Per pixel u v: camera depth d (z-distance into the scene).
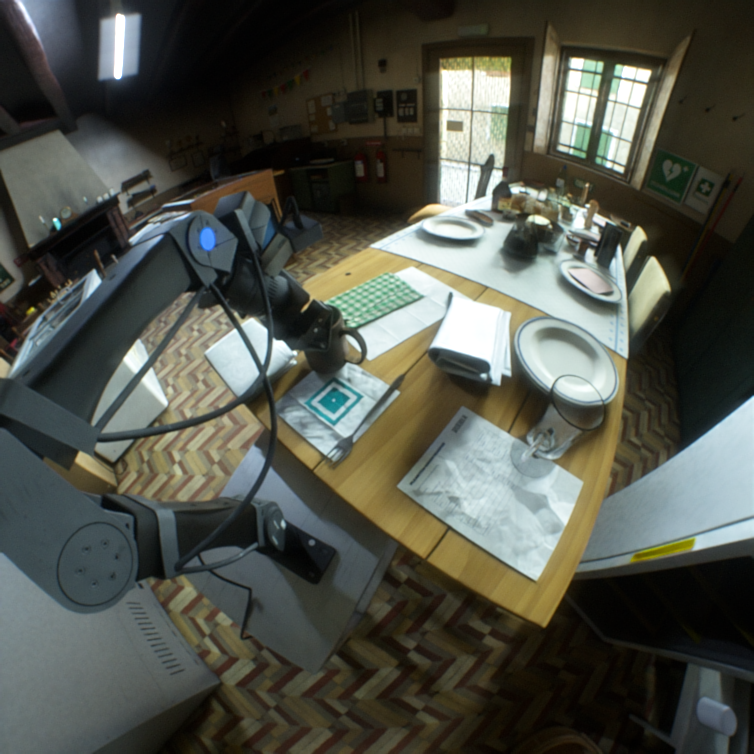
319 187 3.016
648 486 0.601
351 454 0.392
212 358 0.502
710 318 0.961
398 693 0.549
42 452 0.060
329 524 0.427
